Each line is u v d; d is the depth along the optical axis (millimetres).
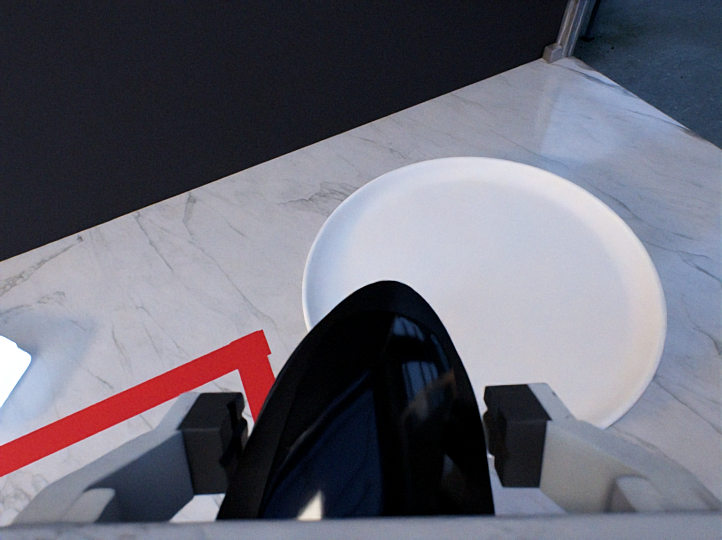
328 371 102
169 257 464
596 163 479
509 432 88
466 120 546
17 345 418
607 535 52
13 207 446
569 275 388
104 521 68
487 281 393
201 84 434
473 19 514
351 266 419
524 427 88
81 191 464
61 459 349
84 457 349
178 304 427
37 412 375
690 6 2017
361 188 457
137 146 454
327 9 432
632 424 321
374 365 102
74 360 402
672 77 1726
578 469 82
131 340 408
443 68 549
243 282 434
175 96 432
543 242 412
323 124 534
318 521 56
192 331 407
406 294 122
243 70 442
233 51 424
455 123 544
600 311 364
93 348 407
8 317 439
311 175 516
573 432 83
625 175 464
